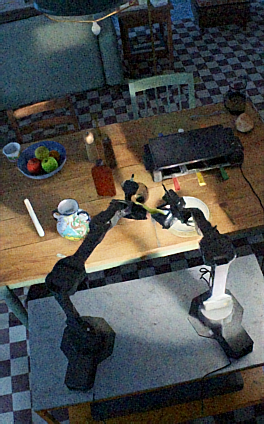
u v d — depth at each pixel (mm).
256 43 4212
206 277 1857
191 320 1733
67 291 1363
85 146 2364
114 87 3797
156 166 2085
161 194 2105
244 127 2279
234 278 1842
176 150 2137
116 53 3515
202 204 2019
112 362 1664
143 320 1762
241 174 2138
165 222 1743
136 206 1680
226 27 4446
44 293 2180
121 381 1614
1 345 2506
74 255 1459
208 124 2384
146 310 1788
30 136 3639
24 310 2207
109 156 2180
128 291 1850
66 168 2274
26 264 1926
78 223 1887
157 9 3542
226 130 2220
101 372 1642
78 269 1420
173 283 1854
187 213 1728
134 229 1992
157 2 3538
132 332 1734
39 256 1947
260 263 2694
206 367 1619
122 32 4045
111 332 1732
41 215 2093
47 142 2311
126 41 3732
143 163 2245
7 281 1881
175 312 1771
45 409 1579
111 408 1995
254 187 2080
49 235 2015
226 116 2412
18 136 2542
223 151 2104
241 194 2061
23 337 2528
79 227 1889
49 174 2168
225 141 2145
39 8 1386
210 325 1692
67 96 2452
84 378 1578
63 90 3652
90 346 1630
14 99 3613
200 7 4142
